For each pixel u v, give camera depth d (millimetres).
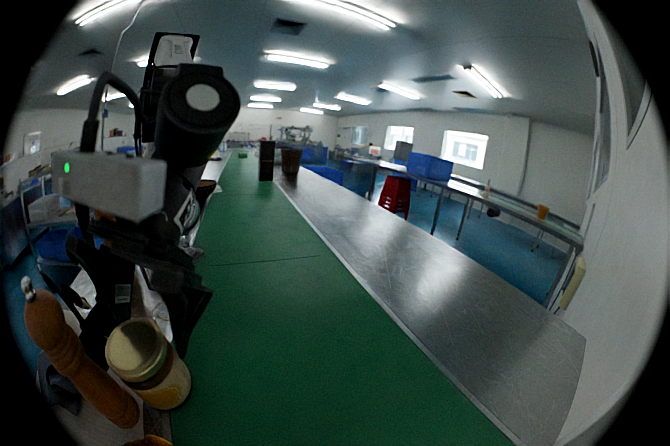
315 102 8230
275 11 1662
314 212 699
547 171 3173
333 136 12680
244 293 299
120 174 56
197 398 131
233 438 105
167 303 109
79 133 3001
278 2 1464
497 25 1067
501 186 4279
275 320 261
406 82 4052
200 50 2461
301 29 2180
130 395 87
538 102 2273
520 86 2130
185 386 125
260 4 1459
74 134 2708
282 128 6602
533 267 2114
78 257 72
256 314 265
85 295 165
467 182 3838
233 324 239
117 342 94
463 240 2769
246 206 669
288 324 259
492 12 907
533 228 3655
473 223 3706
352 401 166
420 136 6854
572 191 2614
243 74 4309
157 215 122
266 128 10820
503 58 1644
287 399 160
